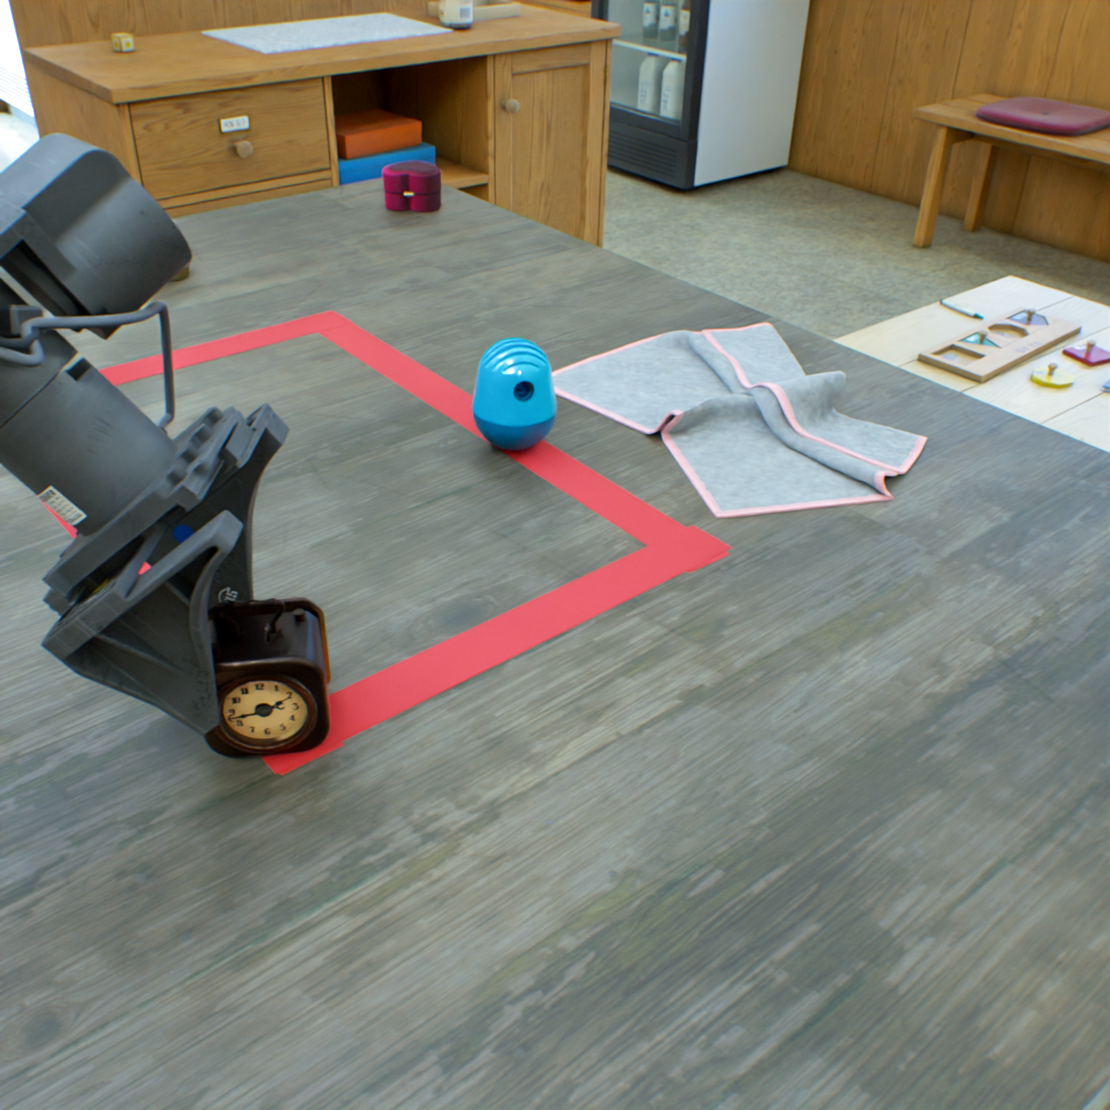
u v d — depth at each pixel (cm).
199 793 54.2
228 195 249.6
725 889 50.0
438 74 291.6
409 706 59.5
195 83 232.8
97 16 275.5
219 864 50.6
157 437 49.8
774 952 47.3
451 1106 41.6
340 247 117.9
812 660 63.2
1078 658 63.8
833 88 435.2
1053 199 384.6
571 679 61.5
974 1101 42.1
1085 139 338.1
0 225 44.3
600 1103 41.8
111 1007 44.7
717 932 48.1
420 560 70.7
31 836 51.8
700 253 378.5
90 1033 43.7
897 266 371.4
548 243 120.0
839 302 344.4
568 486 78.4
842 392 91.5
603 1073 42.7
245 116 243.9
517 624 65.4
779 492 77.9
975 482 79.9
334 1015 44.5
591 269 113.8
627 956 47.0
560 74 290.9
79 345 96.5
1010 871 51.1
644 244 385.0
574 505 76.4
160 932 47.6
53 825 52.4
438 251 117.4
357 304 105.1
